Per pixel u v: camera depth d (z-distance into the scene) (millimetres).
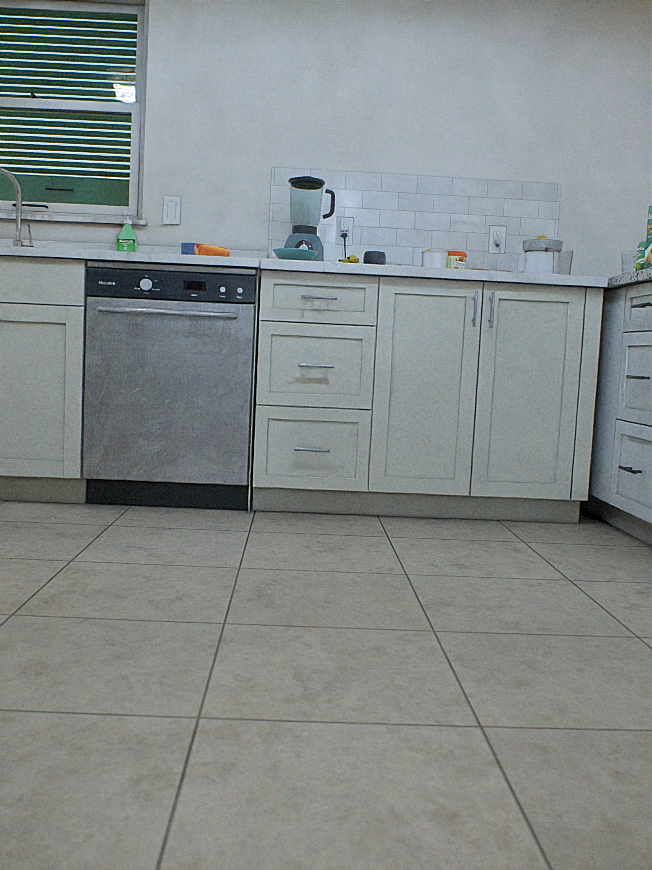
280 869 914
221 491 3002
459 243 3457
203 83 3365
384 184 3424
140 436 2890
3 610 1752
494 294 2846
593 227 3472
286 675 1477
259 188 3413
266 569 2196
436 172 3430
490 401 2919
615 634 1789
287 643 1641
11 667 1447
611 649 1691
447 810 1053
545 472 2957
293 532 2669
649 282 2636
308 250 2912
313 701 1370
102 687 1383
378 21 3364
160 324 2855
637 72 3417
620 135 3439
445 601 1981
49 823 978
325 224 3432
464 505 3033
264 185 3412
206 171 3399
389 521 2925
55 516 2732
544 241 3194
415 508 3028
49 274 2820
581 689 1473
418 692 1428
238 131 3388
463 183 3434
